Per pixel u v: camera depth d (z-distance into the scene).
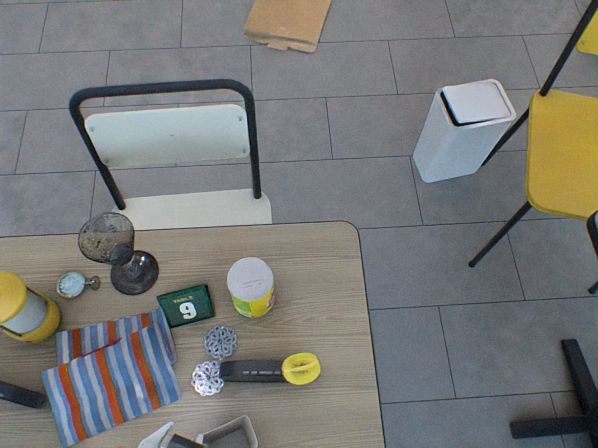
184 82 1.011
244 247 0.966
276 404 0.847
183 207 1.325
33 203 1.836
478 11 2.291
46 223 1.804
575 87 2.114
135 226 1.300
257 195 1.324
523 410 1.567
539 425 1.509
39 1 2.266
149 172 1.901
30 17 2.224
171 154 1.177
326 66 2.137
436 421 1.548
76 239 0.967
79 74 2.093
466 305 1.705
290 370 0.781
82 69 2.105
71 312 0.906
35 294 0.824
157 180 1.887
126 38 2.182
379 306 1.698
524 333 1.669
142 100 2.043
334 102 2.057
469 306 1.704
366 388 0.861
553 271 1.764
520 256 1.785
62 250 0.956
